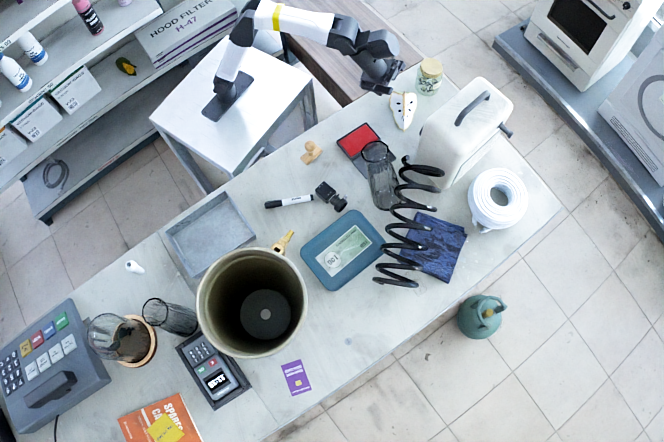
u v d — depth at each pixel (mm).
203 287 981
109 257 2230
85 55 1629
